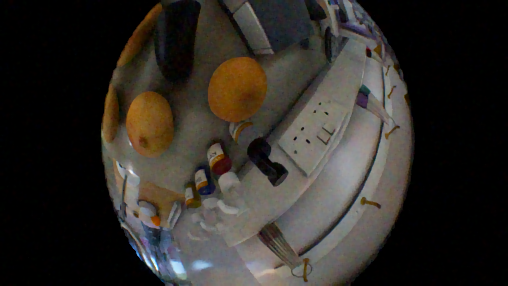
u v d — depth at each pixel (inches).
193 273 7.22
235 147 9.27
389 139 2.77
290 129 7.47
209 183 6.83
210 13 2.45
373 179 3.44
